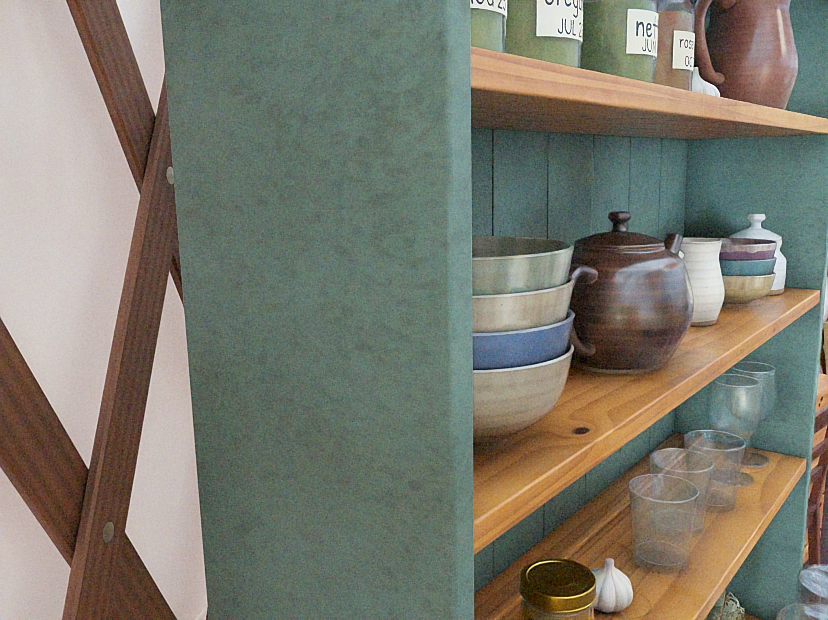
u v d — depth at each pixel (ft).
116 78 1.924
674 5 3.652
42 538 1.792
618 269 2.180
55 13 1.825
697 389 2.302
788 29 3.094
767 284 3.200
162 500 2.400
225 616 1.752
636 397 2.054
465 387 1.255
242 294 1.523
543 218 2.837
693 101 2.020
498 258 1.451
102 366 2.038
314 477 1.475
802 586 9.767
